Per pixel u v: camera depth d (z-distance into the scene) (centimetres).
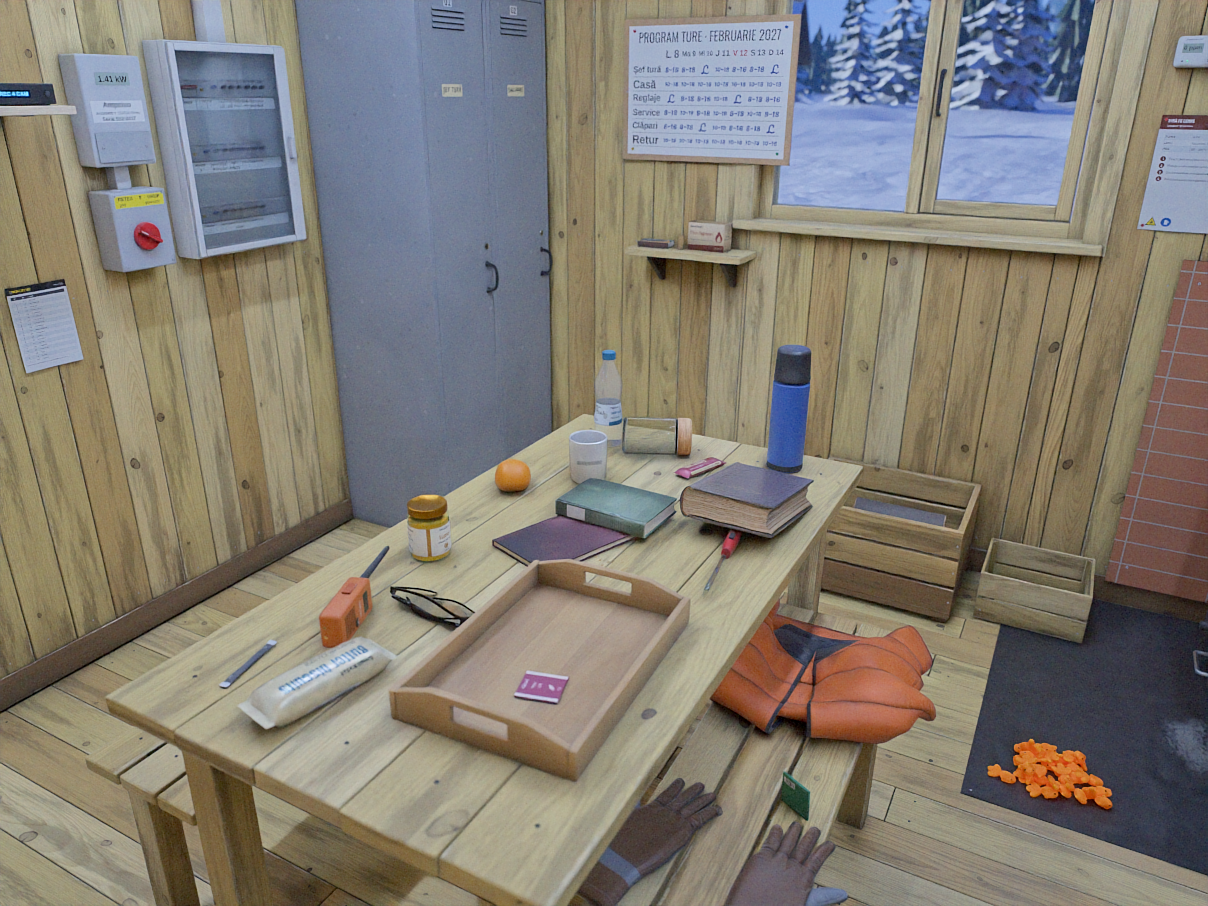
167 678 123.4
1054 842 193.6
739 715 162.9
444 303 290.6
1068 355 267.8
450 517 170.1
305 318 300.8
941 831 196.4
